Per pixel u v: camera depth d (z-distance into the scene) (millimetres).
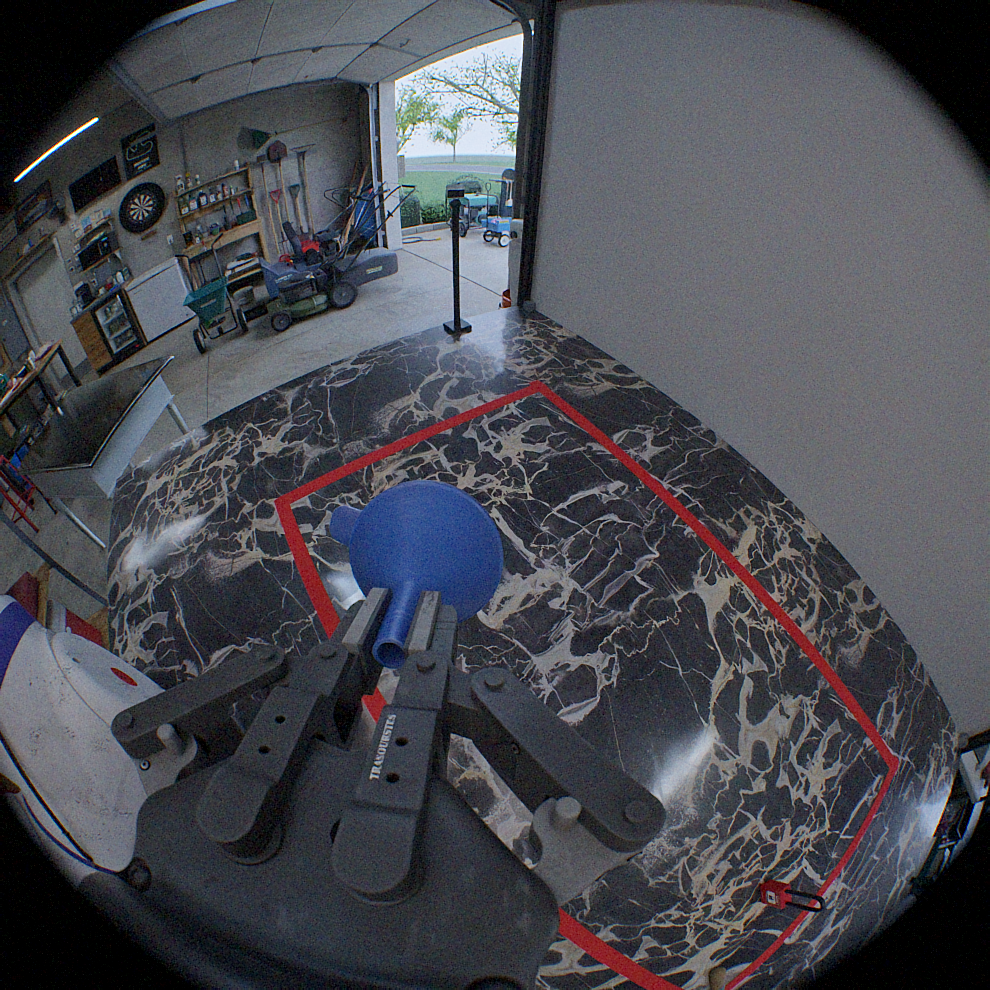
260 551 505
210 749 58
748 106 268
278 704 61
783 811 266
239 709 351
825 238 329
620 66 365
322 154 2993
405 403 735
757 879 201
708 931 160
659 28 234
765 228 411
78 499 1426
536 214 817
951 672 269
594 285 816
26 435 934
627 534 561
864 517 470
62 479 748
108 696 119
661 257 625
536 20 839
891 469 392
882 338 327
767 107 243
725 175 404
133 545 475
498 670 88
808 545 553
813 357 462
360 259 2786
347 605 467
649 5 191
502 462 643
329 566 502
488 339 912
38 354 1029
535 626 466
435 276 3358
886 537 430
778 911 144
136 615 395
